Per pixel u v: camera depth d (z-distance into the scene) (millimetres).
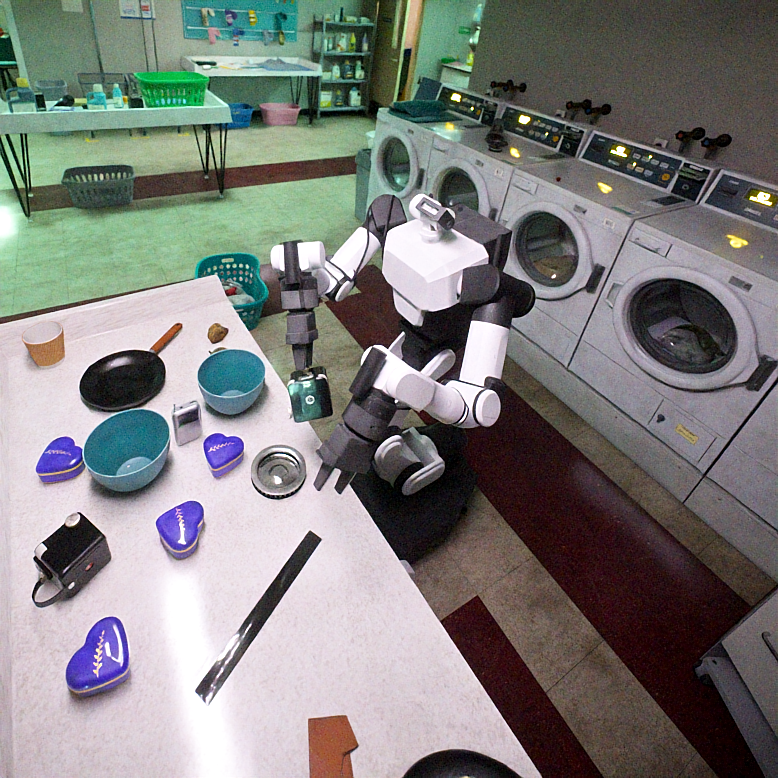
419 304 1241
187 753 710
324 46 7099
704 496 1986
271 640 840
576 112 3140
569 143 2796
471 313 1336
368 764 715
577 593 1718
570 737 1377
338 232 4098
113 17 5837
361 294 3291
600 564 1815
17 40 5480
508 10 3461
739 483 1852
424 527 1714
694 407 1945
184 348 1475
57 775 680
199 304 1660
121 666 751
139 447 1131
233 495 1069
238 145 6017
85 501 1029
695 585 1777
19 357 1384
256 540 987
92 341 1468
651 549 1883
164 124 3871
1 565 889
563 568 1791
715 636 1635
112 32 5907
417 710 774
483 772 716
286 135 6593
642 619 1662
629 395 2191
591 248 2220
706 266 1812
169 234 3819
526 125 3083
